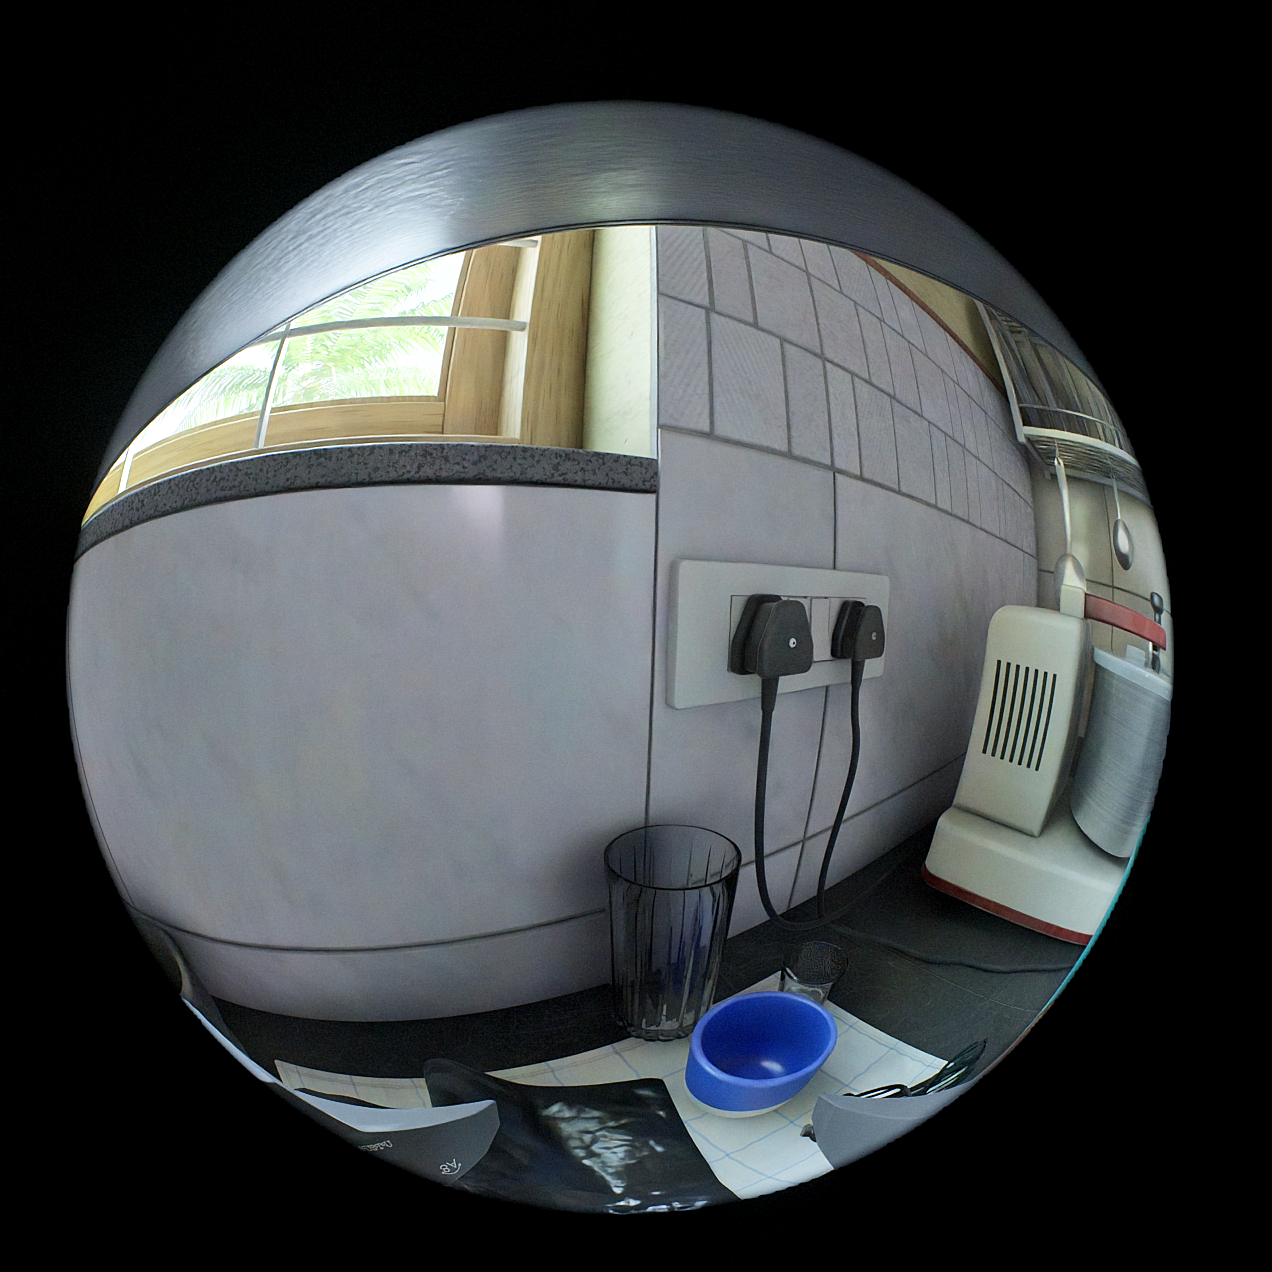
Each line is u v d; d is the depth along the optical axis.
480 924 0.279
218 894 0.190
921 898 0.402
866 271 0.363
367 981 0.245
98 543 0.116
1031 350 0.403
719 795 0.349
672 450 0.288
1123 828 0.175
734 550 0.320
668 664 0.308
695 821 0.343
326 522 0.207
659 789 0.323
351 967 0.239
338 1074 0.173
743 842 0.371
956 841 0.376
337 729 0.226
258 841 0.207
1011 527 0.594
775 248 0.301
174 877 0.169
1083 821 0.259
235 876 0.198
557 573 0.269
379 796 0.241
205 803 0.187
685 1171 0.130
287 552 0.200
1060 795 0.377
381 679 0.234
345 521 0.212
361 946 0.242
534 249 0.322
